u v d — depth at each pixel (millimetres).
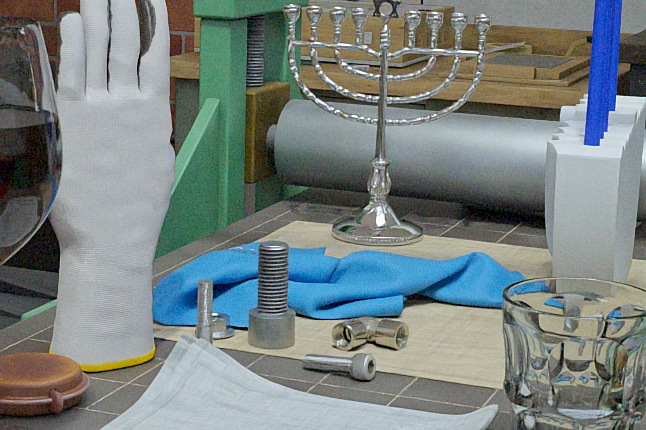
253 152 1402
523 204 1336
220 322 987
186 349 880
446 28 3391
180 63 3162
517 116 2965
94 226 901
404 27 3111
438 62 3270
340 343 975
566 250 1006
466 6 3559
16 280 1610
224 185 1372
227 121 1359
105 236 905
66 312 914
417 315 1056
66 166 889
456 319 1049
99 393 881
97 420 838
